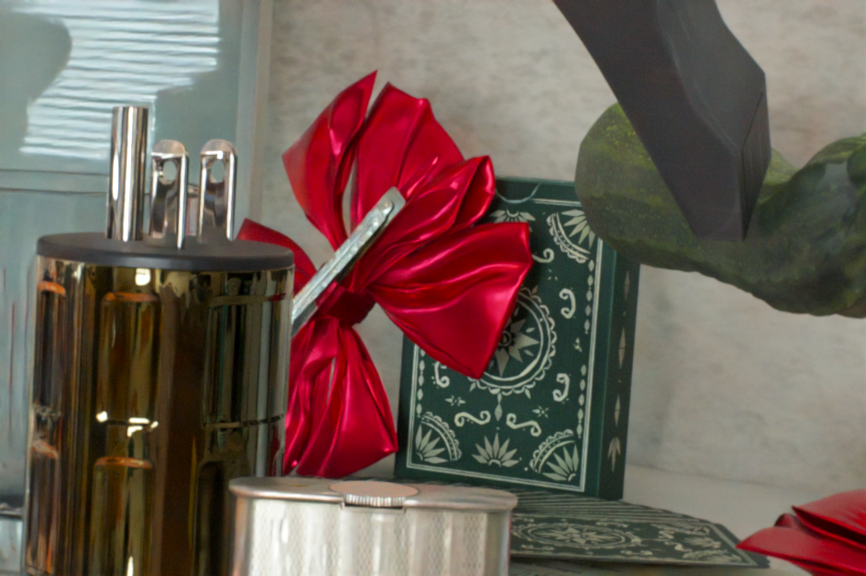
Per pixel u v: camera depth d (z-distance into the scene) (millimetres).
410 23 879
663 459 834
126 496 365
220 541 370
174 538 366
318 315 740
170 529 366
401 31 881
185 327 363
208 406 366
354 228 748
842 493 595
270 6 875
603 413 723
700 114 437
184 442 365
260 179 880
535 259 730
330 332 738
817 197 429
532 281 730
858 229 421
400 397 751
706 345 823
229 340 367
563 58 847
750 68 455
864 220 419
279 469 382
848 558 559
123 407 364
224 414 368
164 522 365
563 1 429
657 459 835
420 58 877
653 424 835
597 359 723
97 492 366
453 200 720
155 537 365
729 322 818
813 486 805
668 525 662
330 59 898
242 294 367
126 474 365
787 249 440
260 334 371
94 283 363
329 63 898
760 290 464
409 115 747
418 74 878
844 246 424
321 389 739
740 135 444
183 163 370
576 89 845
